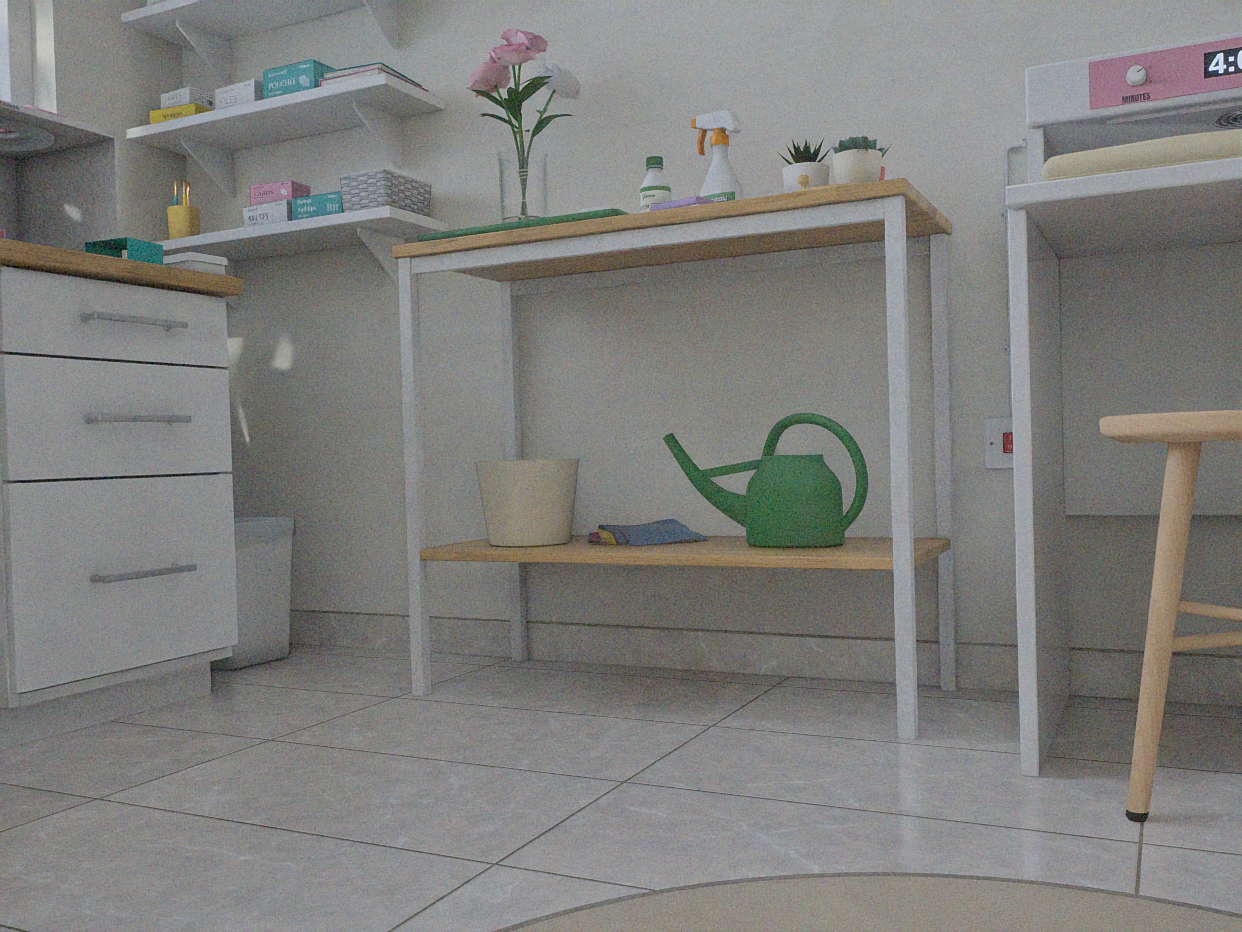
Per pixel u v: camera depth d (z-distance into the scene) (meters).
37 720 1.741
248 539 2.289
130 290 1.837
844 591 2.012
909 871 1.107
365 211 2.213
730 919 0.996
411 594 1.981
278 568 2.374
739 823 1.263
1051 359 1.652
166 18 2.484
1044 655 1.485
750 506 1.850
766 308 2.063
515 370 2.275
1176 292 1.726
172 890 1.114
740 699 1.881
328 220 2.255
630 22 2.169
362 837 1.253
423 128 2.392
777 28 2.038
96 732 1.782
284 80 2.354
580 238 1.816
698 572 2.138
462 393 2.367
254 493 2.636
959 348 1.911
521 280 2.256
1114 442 1.771
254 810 1.361
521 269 2.133
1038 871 1.098
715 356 2.110
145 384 1.860
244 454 2.647
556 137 2.249
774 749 1.566
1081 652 1.831
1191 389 1.720
